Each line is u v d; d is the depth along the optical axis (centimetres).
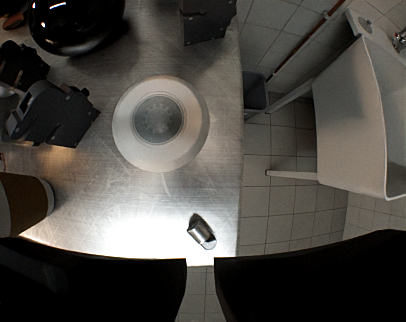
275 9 45.6
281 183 116.8
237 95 17.2
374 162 34.7
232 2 12.0
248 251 113.8
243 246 113.7
